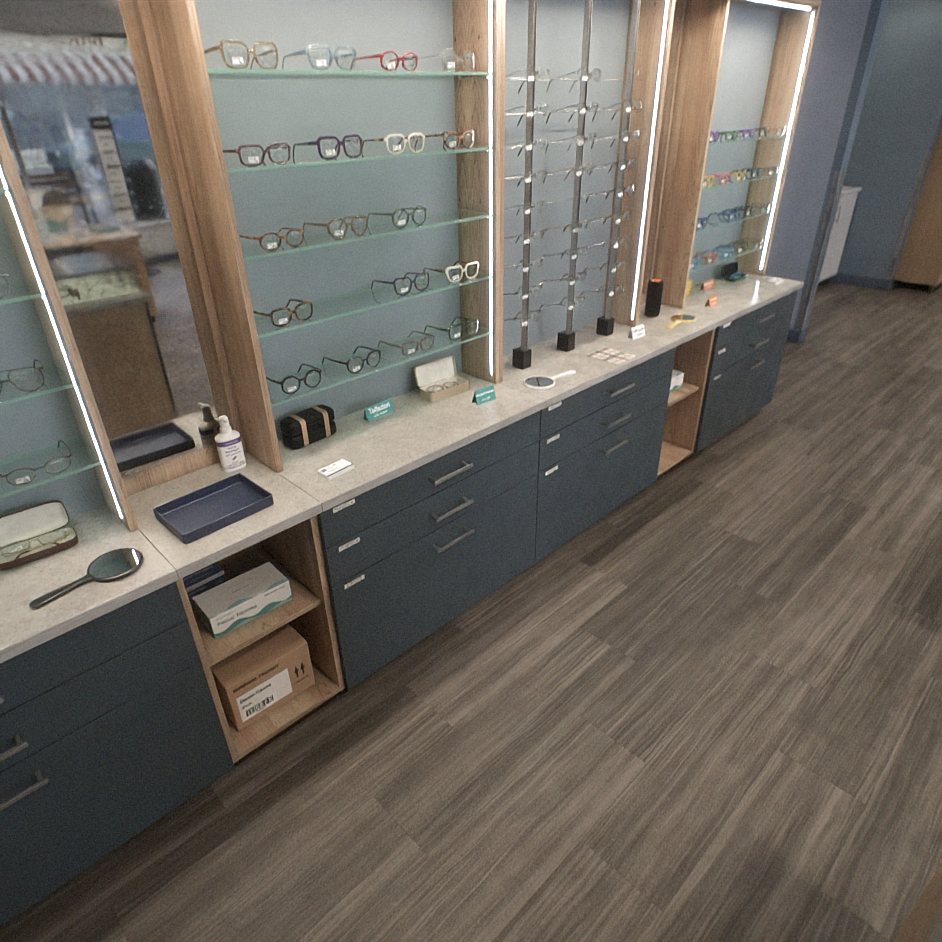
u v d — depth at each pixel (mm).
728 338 3106
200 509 1633
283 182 1698
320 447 1922
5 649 1233
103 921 1543
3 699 1246
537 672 2185
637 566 2666
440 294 2219
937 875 1124
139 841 1709
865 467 3329
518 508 2343
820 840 1675
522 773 1859
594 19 2274
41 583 1397
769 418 3853
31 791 1353
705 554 2726
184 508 1638
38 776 1376
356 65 1726
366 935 1505
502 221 2059
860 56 4087
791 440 3604
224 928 1524
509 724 2005
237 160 1598
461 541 2170
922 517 2930
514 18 2033
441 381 2273
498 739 1959
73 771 1450
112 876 1632
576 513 2659
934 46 5384
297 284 1829
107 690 1439
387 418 2089
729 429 3533
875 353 4770
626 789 1809
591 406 2449
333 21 1643
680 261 3011
